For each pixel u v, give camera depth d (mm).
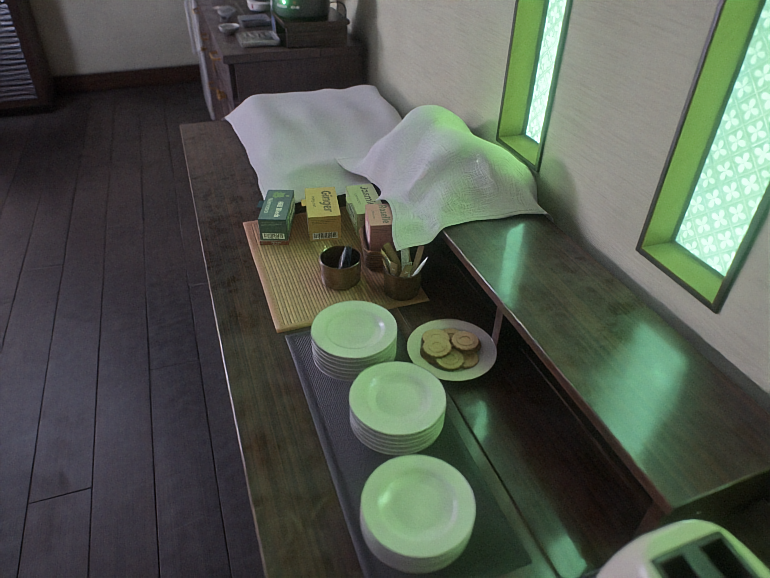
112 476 1638
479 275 1057
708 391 831
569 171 1186
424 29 1712
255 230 1408
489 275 1054
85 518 1530
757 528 800
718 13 785
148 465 1672
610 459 893
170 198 2981
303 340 1093
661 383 842
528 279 1046
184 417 1820
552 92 1179
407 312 1173
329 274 1194
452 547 710
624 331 935
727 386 840
